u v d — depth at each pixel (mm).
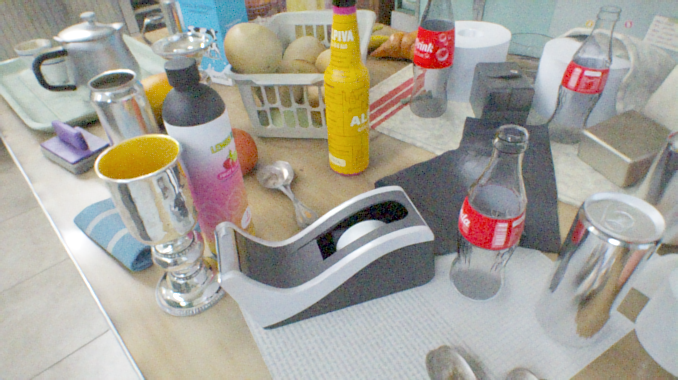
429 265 388
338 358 352
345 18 430
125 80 558
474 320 375
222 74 767
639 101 559
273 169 551
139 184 300
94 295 415
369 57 856
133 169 351
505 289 400
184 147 349
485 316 378
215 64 760
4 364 1163
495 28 685
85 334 1227
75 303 1314
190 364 354
